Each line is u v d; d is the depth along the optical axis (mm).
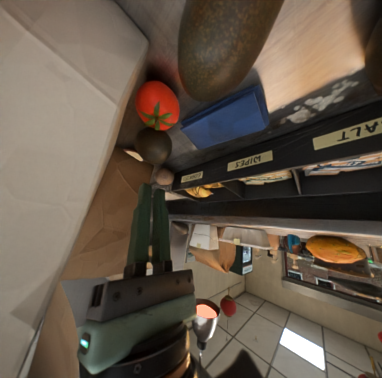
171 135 249
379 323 2471
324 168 237
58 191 70
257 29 72
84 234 252
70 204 73
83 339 76
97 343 65
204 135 206
